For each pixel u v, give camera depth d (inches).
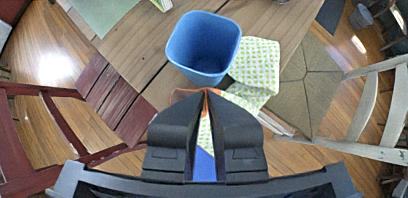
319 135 37.07
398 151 6.43
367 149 10.29
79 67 41.41
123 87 21.67
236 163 2.62
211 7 10.17
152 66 9.63
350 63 39.86
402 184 26.64
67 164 2.34
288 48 9.63
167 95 9.34
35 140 38.16
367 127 36.63
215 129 4.58
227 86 9.34
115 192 2.24
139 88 9.45
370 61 39.93
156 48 9.80
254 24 9.91
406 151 5.53
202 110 5.48
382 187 32.36
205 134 7.51
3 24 37.10
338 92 38.60
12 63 44.45
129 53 9.81
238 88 8.83
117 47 9.91
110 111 21.19
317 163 35.97
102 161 15.42
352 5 43.77
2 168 4.05
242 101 7.92
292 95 21.03
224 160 2.74
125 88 21.64
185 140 2.81
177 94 8.19
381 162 34.23
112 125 20.89
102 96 21.54
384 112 36.98
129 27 10.12
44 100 13.97
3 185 3.25
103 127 38.58
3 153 4.86
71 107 39.60
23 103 40.53
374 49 40.68
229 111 3.61
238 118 3.24
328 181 2.20
